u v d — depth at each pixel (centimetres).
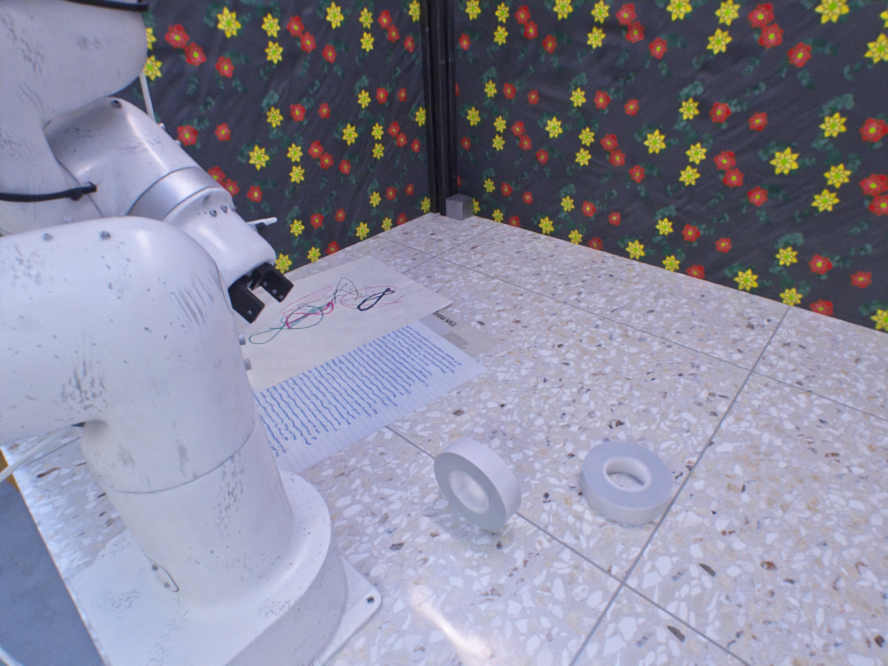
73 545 39.5
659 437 47.3
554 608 34.4
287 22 64.9
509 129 83.0
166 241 19.9
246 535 26.1
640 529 39.3
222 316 21.6
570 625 33.4
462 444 38.1
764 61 56.4
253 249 35.2
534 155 82.0
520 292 71.1
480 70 81.7
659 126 67.2
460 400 52.6
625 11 63.7
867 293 59.4
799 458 44.5
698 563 36.7
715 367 55.7
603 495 39.8
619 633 32.9
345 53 72.7
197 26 57.3
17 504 148.3
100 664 110.6
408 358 58.8
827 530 38.4
